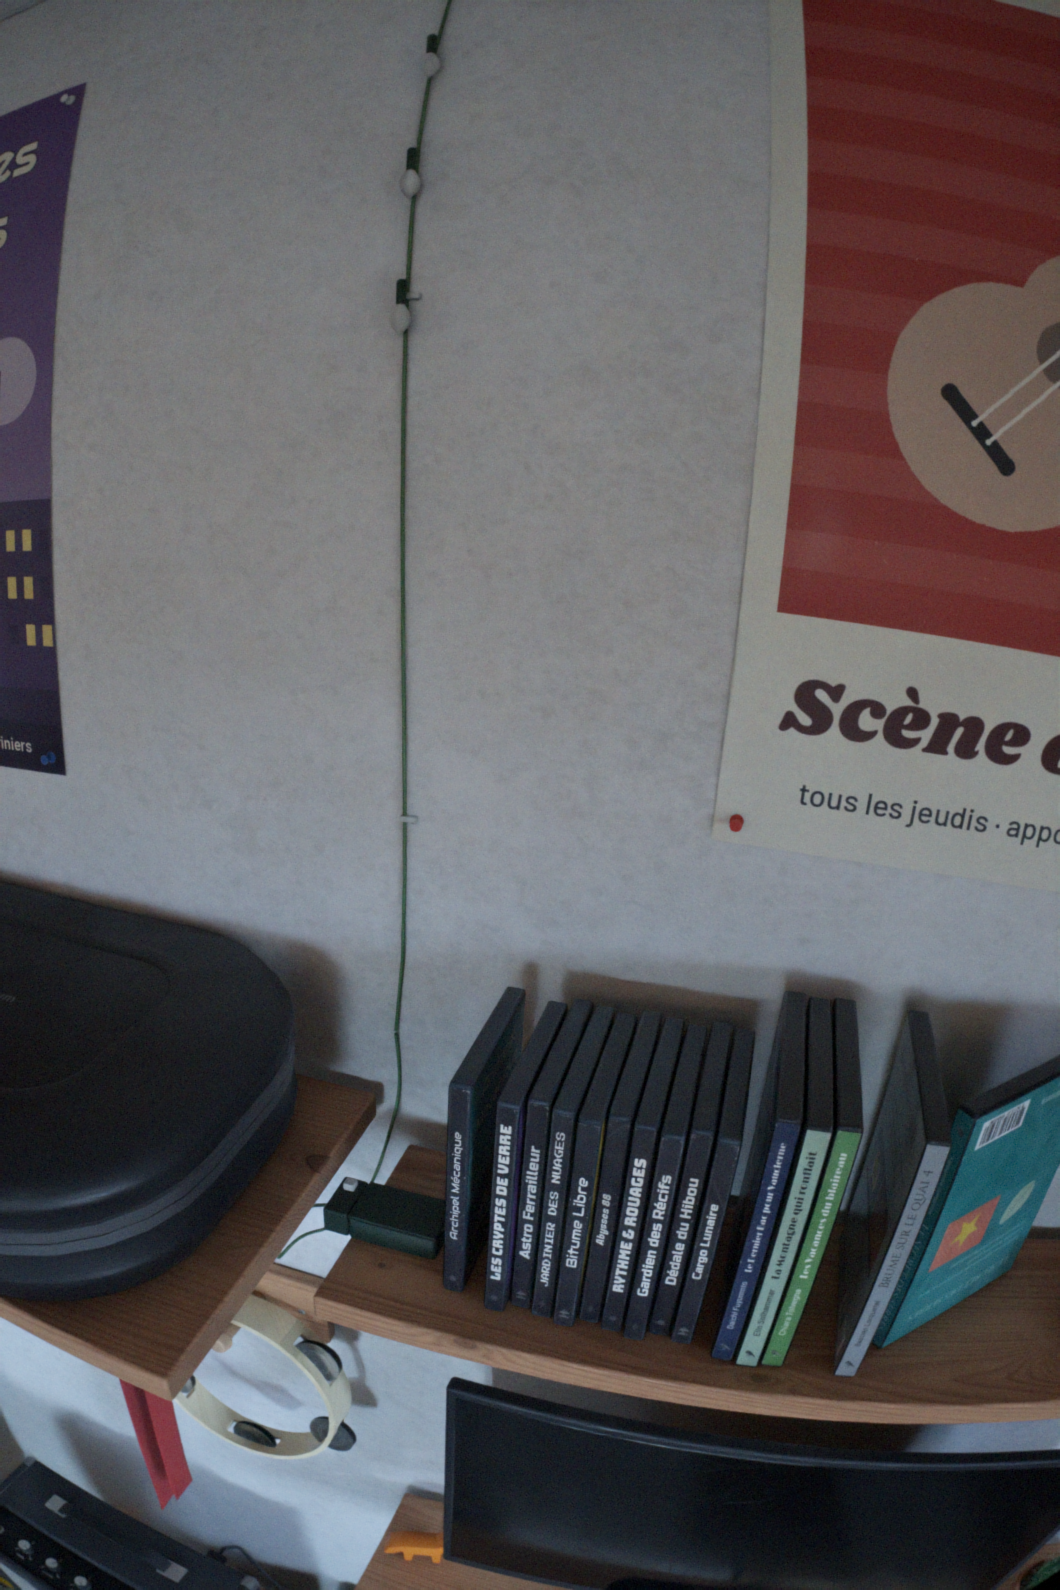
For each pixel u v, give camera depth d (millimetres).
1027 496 484
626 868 620
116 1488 1176
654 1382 504
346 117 521
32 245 603
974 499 494
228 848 702
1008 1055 581
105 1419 1072
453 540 589
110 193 577
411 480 585
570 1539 671
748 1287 493
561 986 658
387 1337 551
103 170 572
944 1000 584
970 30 392
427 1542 786
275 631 640
